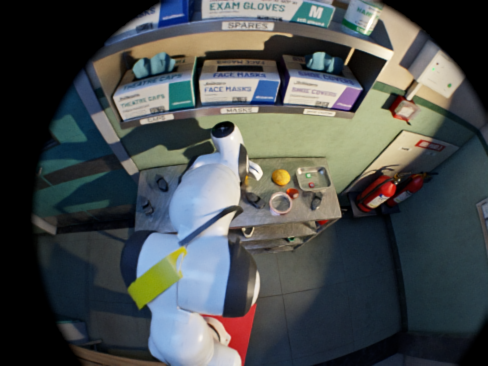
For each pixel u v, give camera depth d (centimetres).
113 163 85.9
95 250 141.8
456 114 67.1
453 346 88.2
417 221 150.1
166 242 27.3
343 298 164.6
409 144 92.9
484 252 81.9
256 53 46.0
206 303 26.1
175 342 24.0
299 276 165.6
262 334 146.5
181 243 27.0
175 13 21.9
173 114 44.6
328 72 45.8
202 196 28.3
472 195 91.9
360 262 177.2
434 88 48.3
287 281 162.9
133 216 153.2
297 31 28.5
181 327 25.5
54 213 111.1
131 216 152.4
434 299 126.2
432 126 78.4
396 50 42.3
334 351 148.3
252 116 70.4
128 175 99.8
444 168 114.8
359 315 161.4
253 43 42.5
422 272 143.5
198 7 27.9
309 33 29.0
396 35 36.6
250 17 25.4
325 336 152.0
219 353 44.4
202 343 26.4
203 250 28.0
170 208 29.1
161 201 82.6
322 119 75.9
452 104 61.1
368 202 132.6
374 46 30.6
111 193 112.1
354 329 156.7
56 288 117.8
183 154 83.7
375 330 158.3
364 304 165.2
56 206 102.9
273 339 146.2
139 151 74.0
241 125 74.1
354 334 155.2
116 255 145.3
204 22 23.9
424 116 71.9
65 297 118.5
